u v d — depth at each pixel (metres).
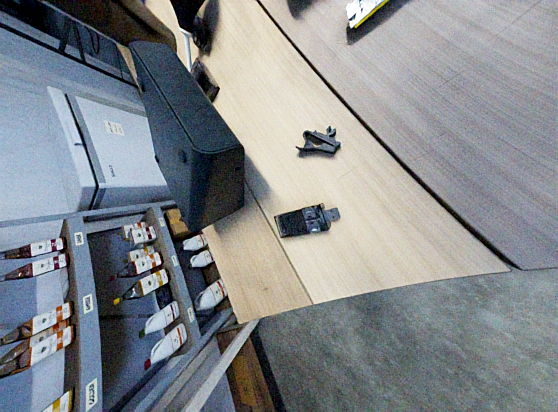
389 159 0.124
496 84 0.098
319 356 1.111
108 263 1.256
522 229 0.096
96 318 0.849
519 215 0.096
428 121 0.112
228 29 0.211
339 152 0.143
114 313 1.152
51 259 0.903
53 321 0.824
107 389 1.019
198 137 0.100
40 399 0.917
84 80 2.063
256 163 0.199
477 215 0.103
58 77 1.670
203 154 0.096
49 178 1.335
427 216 0.114
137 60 0.126
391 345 0.879
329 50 0.144
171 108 0.108
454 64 0.105
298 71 0.161
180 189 0.155
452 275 0.111
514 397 0.698
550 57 0.091
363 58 0.130
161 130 0.141
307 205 0.164
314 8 0.150
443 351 0.777
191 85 0.126
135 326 1.180
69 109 1.201
